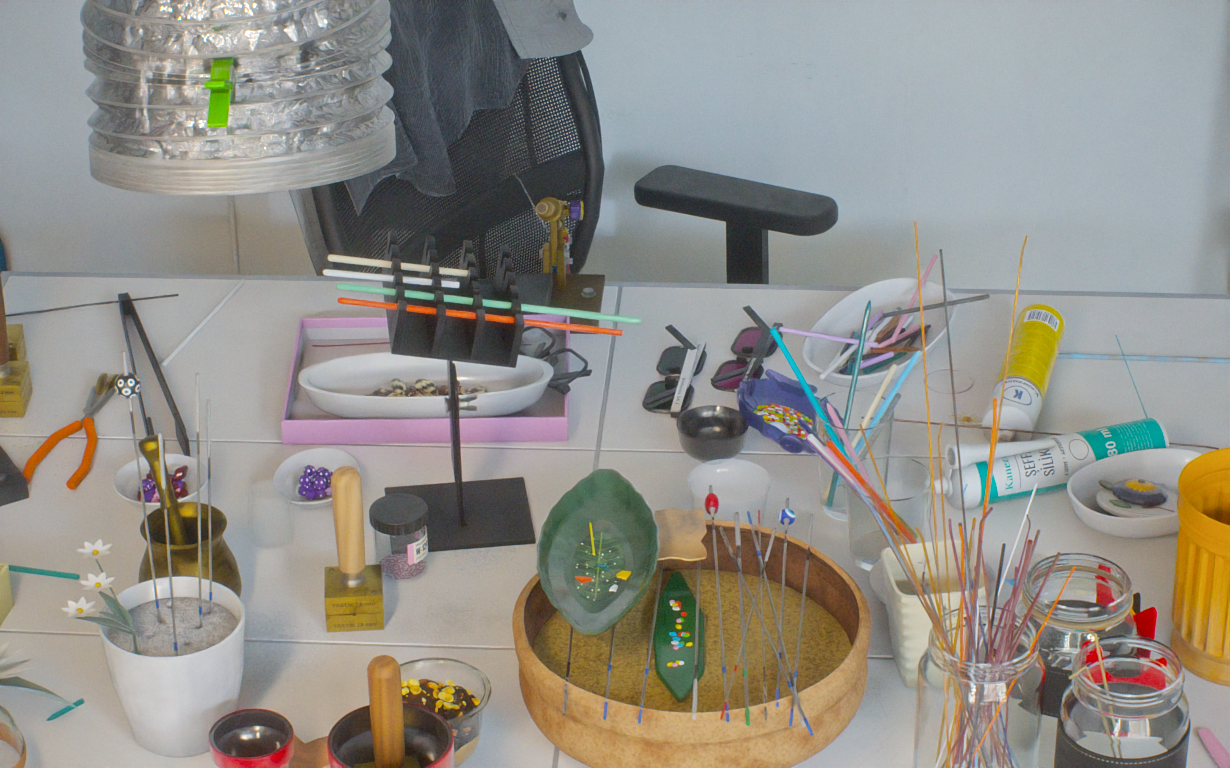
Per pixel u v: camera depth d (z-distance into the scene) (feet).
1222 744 8.026
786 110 12.699
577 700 7.694
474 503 9.120
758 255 11.659
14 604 8.696
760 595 8.308
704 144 12.762
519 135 11.414
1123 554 8.850
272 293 10.338
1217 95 12.735
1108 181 12.917
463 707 7.945
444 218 11.125
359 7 7.100
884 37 12.553
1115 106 12.744
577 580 8.106
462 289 8.827
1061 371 9.798
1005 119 12.756
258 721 7.874
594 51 12.037
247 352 9.982
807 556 8.224
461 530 8.990
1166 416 9.538
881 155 12.818
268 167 7.043
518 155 11.417
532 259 11.614
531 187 11.481
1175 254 13.101
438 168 10.768
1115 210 12.986
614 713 7.643
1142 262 13.115
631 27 12.489
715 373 9.793
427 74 10.900
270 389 9.767
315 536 9.001
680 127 12.719
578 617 7.934
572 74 11.513
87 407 9.590
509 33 11.153
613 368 9.855
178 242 12.887
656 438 9.468
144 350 10.004
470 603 8.683
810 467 9.304
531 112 11.449
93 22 7.127
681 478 9.260
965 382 9.744
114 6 6.990
